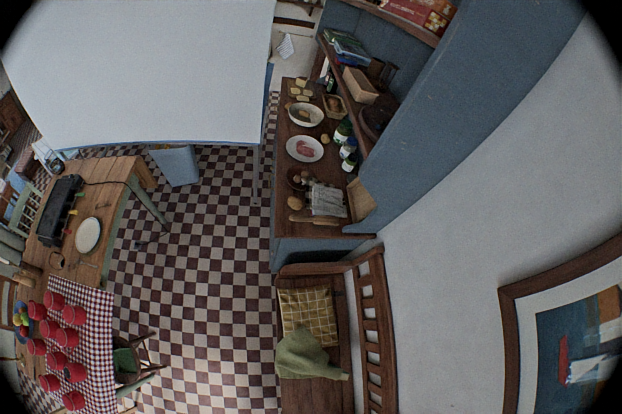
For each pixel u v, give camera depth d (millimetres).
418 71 539
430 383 405
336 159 1019
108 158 836
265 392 1060
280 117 1091
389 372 579
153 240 1384
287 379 816
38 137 1288
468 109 281
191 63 624
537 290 192
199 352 1096
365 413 641
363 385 727
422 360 472
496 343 259
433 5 213
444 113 299
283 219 792
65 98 469
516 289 240
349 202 889
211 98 808
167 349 1030
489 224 347
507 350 214
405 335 583
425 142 373
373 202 784
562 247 163
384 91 670
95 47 359
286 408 727
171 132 942
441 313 454
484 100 254
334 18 934
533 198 235
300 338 877
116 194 763
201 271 1389
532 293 202
